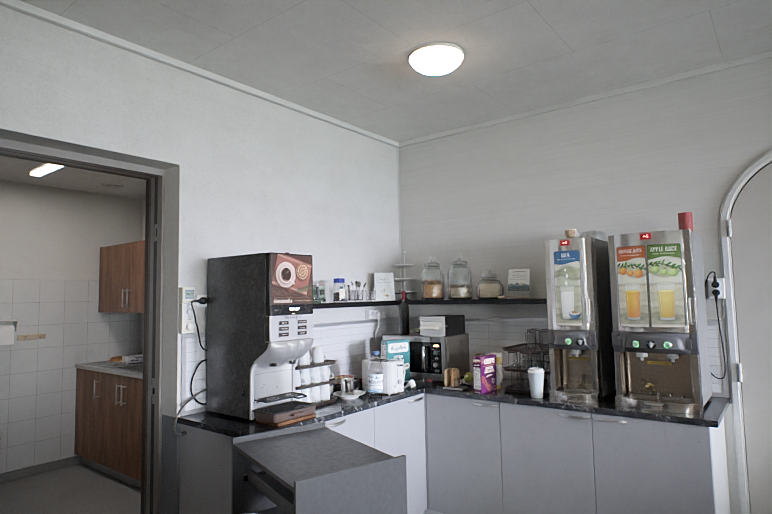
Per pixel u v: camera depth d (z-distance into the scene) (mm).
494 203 3654
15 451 4275
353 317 3646
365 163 3863
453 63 2620
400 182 4179
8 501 3802
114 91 2421
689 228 2718
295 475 1610
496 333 3587
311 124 3438
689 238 2473
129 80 2481
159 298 2687
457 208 3838
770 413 2630
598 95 3214
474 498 2983
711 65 2848
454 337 3501
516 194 3555
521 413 2834
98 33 2346
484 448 2960
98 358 4832
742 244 2738
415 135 3991
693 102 2922
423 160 4050
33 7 2144
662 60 2776
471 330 3707
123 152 2436
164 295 2691
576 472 2639
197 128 2757
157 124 2579
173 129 2646
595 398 2677
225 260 2601
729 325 2751
